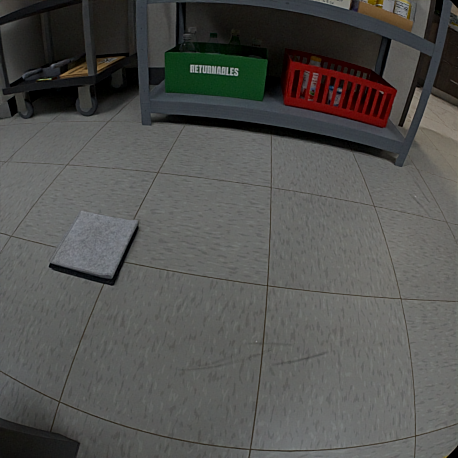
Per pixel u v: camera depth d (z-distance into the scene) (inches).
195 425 13.64
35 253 21.53
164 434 13.08
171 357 16.71
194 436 13.14
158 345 17.22
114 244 22.04
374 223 26.42
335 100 35.78
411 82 40.74
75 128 37.92
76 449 11.24
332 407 14.33
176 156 32.51
